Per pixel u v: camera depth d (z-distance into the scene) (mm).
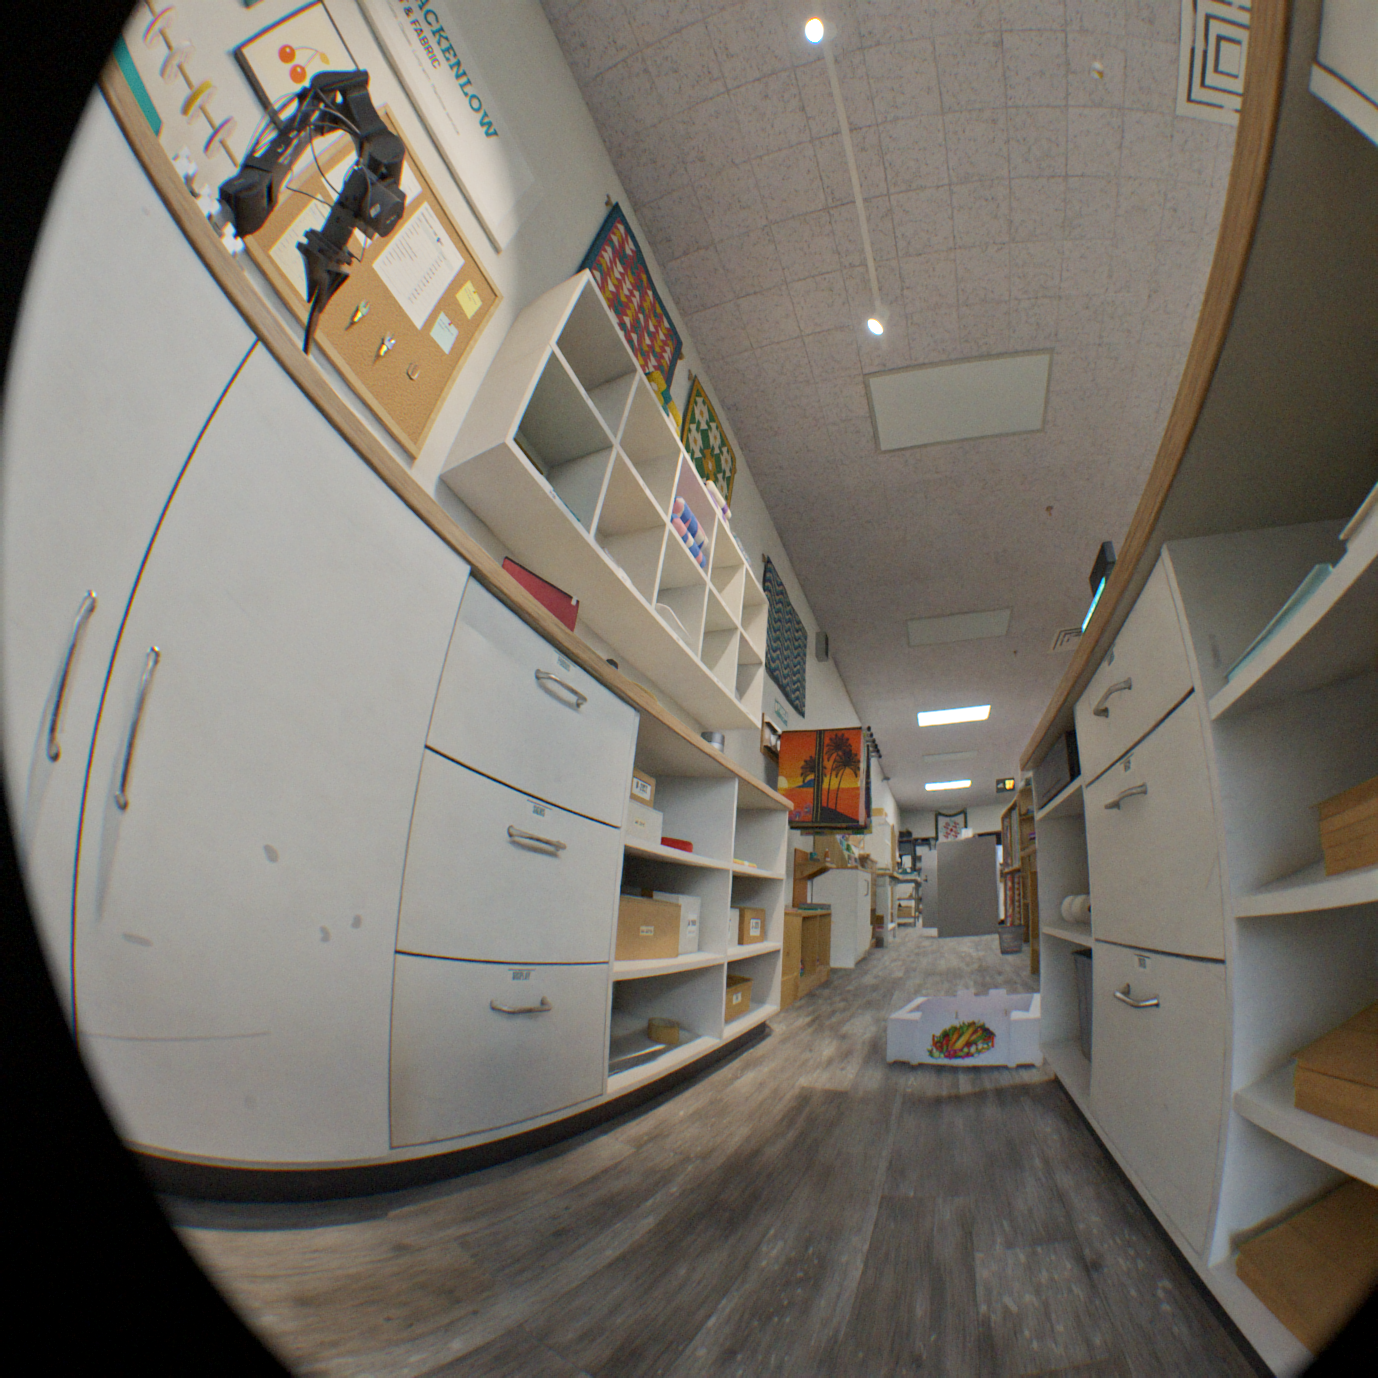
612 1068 857
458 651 636
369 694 456
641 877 1590
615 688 1030
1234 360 299
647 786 1307
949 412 2886
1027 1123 789
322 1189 178
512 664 751
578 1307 253
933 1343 241
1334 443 322
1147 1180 322
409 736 512
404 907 458
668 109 1614
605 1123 776
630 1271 351
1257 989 267
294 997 249
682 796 1684
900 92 1535
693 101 1595
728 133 1716
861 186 1889
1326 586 217
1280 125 143
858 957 4090
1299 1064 163
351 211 426
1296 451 351
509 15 1015
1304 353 263
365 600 462
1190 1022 350
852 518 3775
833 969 3576
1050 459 3101
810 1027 1866
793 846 3686
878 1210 559
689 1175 646
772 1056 1452
